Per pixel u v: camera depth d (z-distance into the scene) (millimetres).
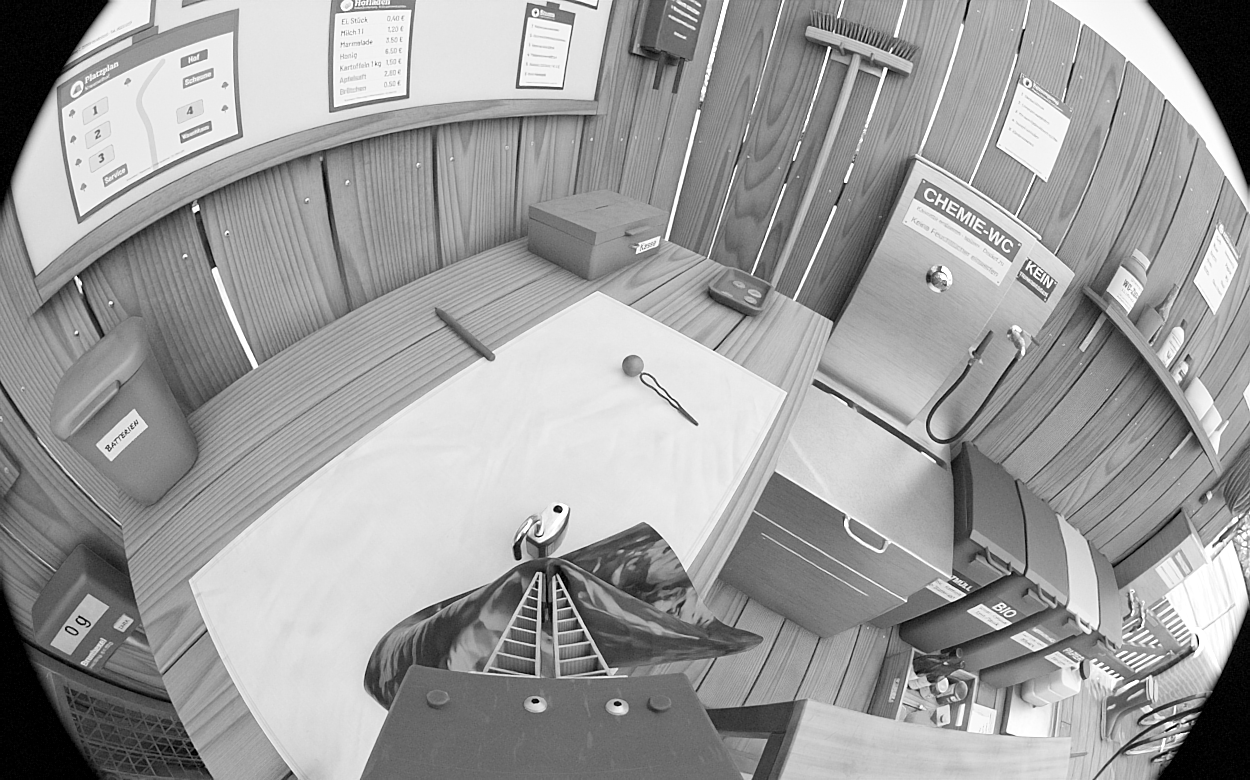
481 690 80
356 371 383
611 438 384
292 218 331
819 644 1028
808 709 202
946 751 160
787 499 829
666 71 741
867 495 785
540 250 621
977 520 701
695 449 393
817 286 1075
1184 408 279
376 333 432
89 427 105
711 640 211
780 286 1147
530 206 582
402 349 422
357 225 422
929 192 647
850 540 779
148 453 177
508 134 543
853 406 1048
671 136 938
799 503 814
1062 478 771
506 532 296
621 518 325
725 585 1158
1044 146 443
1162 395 401
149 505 188
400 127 365
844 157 820
